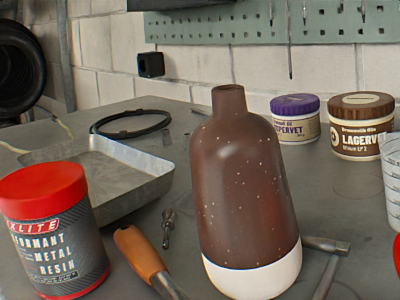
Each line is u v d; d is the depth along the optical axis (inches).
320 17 23.60
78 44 44.86
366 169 16.52
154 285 7.12
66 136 19.83
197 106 30.08
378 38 21.82
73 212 6.97
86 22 42.81
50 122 22.65
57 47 50.45
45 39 54.19
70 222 6.77
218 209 7.01
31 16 59.38
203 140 7.33
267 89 27.35
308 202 13.45
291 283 7.76
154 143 20.08
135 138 20.78
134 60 36.34
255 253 7.06
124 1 36.80
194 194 7.45
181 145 20.00
